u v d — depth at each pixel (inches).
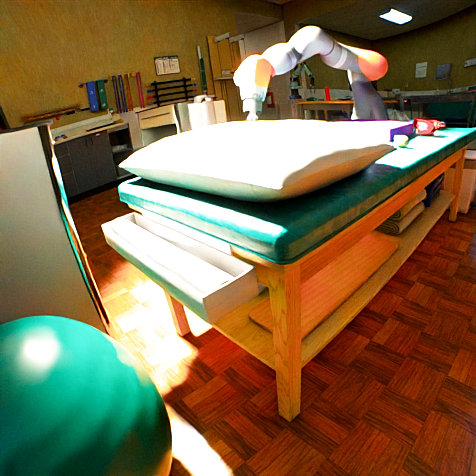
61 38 124.36
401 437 25.93
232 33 187.00
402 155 32.67
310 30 45.01
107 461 14.49
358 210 22.23
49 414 13.85
